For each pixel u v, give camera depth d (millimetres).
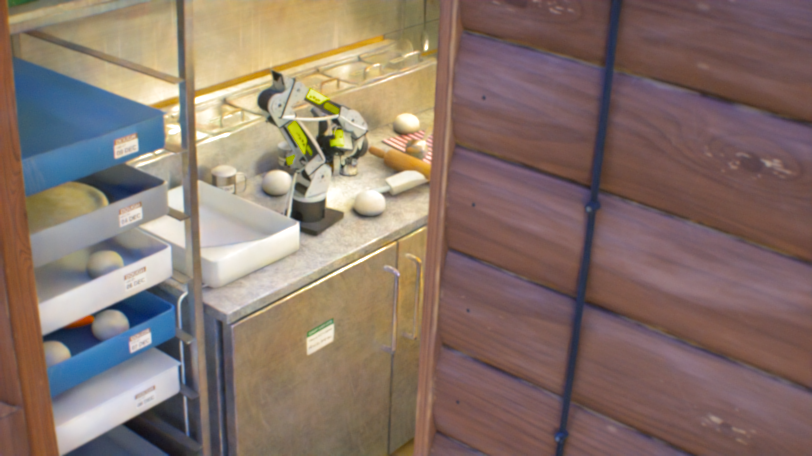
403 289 3037
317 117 2901
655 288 993
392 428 3224
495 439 1186
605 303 1042
